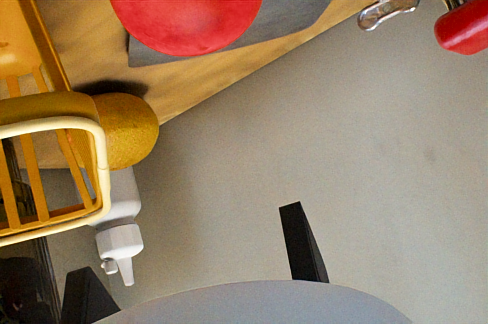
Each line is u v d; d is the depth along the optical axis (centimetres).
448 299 36.8
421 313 37.7
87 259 51.8
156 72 39.8
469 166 36.2
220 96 46.2
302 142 42.3
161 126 49.4
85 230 52.6
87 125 19.8
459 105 36.5
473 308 36.1
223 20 24.1
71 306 12.9
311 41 42.0
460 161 36.5
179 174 48.3
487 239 35.6
